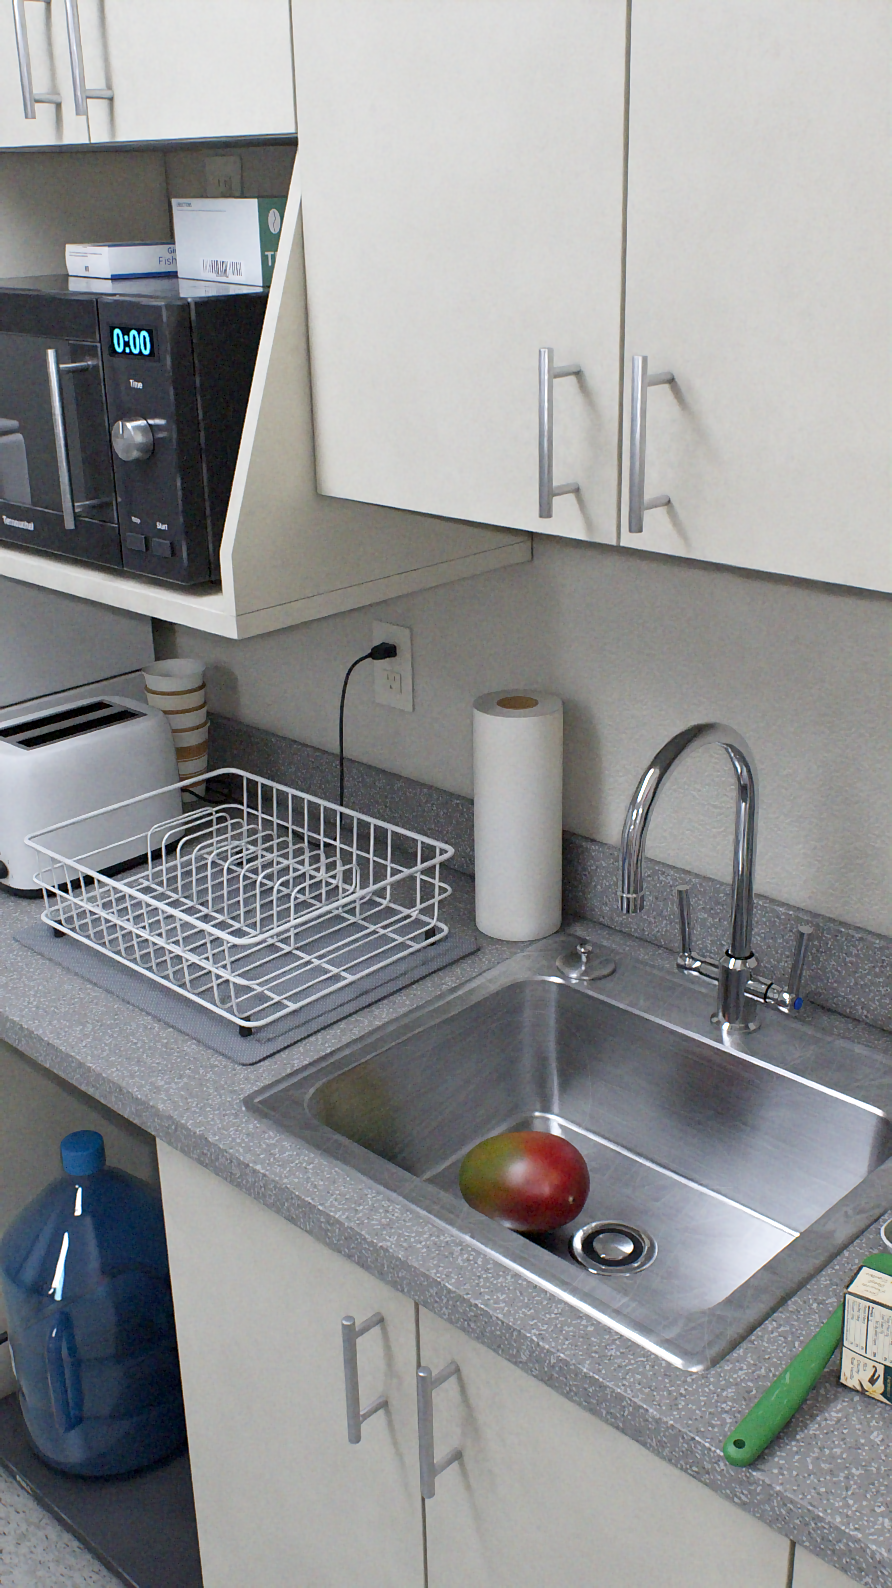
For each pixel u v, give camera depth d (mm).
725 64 1123
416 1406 1417
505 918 1849
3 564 1803
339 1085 1592
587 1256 1581
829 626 1578
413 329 1406
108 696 2149
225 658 2302
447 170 1328
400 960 1810
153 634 2414
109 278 1808
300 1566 1662
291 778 2240
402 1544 1503
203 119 1520
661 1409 1153
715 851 1763
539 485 1298
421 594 1976
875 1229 1342
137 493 1597
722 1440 1123
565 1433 1274
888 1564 1029
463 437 1401
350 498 1527
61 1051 1652
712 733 1473
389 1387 1439
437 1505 1440
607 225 1232
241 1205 1533
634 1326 1230
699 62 1137
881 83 1049
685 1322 1235
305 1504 1615
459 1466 1396
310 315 1493
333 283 1460
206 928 1620
